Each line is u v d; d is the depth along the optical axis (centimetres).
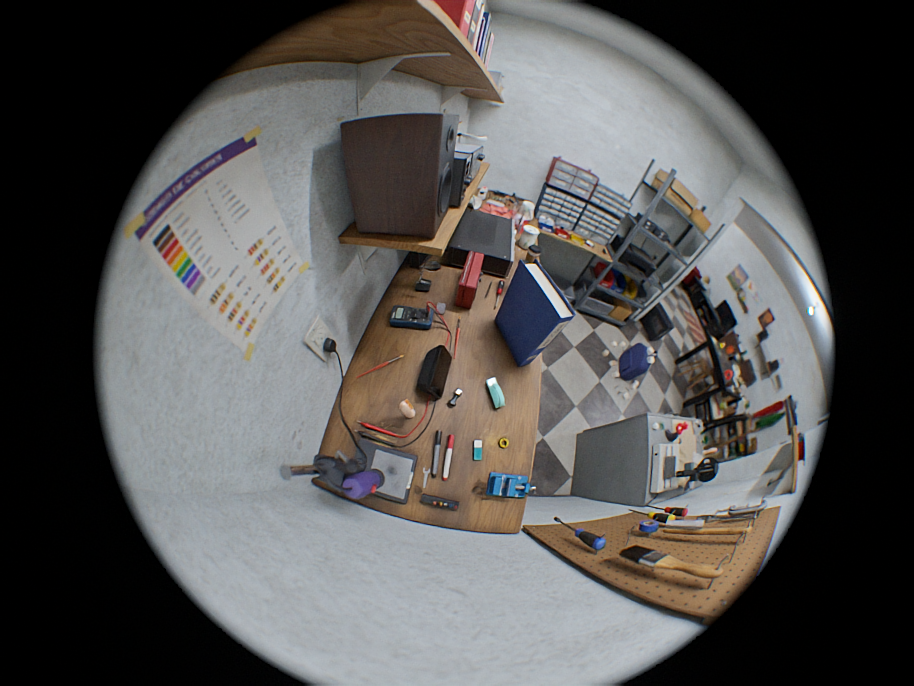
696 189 65.4
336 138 22.6
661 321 192.6
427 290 81.0
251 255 19.2
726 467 49.6
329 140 21.4
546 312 50.0
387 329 72.1
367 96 19.8
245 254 17.9
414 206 34.4
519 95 67.2
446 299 81.5
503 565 27.7
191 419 11.0
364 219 37.2
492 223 95.4
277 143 12.1
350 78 12.0
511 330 69.7
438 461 54.8
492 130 98.8
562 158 105.9
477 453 56.2
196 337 12.3
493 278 90.6
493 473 53.8
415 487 50.4
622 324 206.0
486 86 35.2
